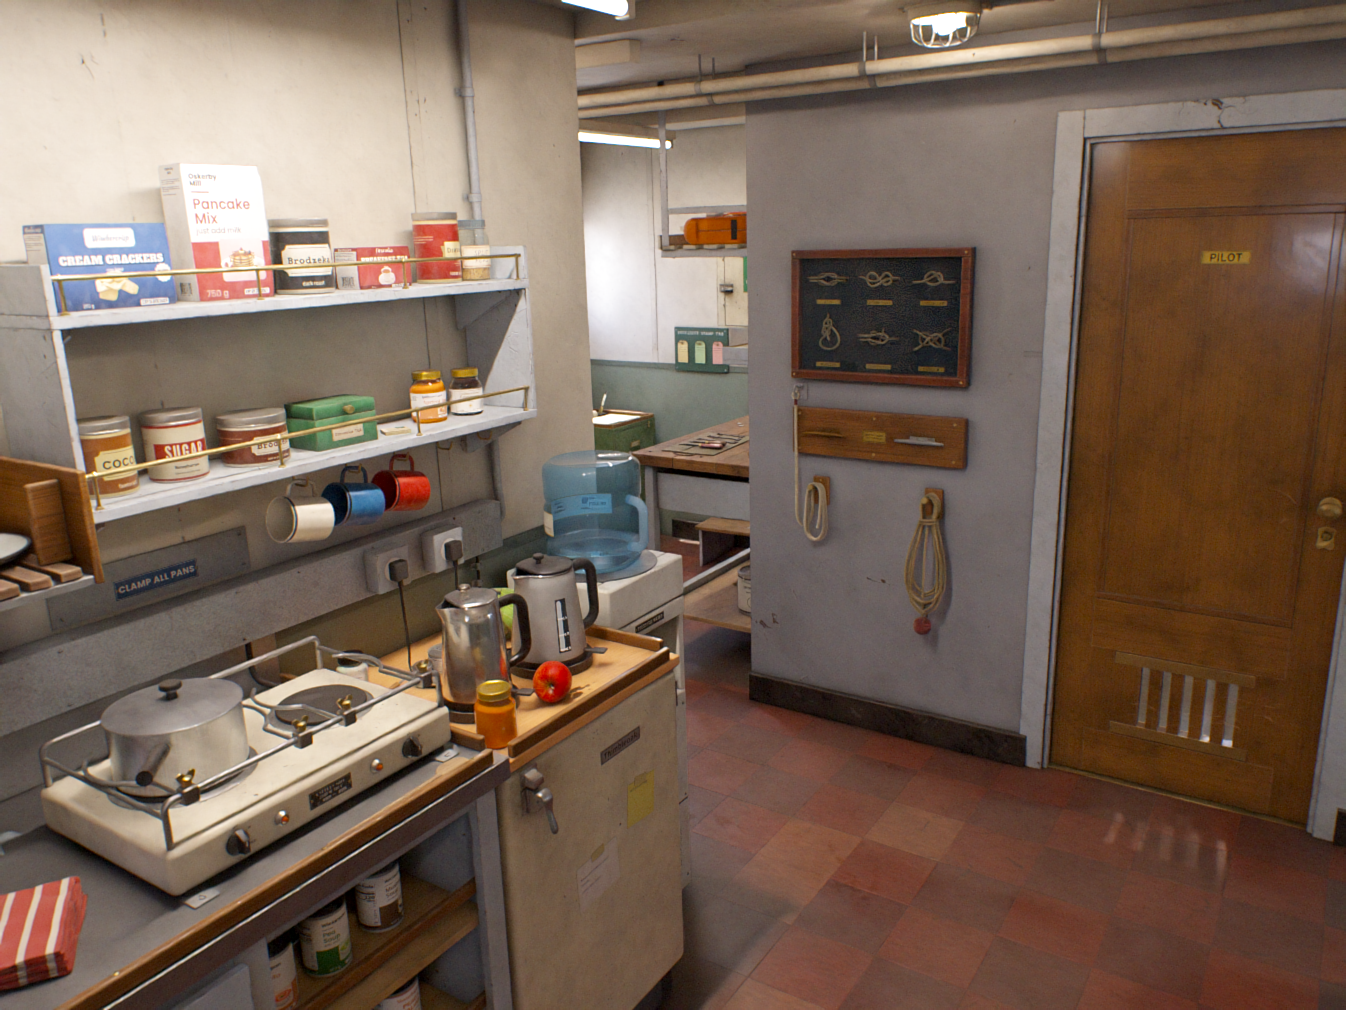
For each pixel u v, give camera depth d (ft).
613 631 7.450
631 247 19.026
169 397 5.814
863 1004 7.814
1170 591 10.097
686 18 7.742
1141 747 10.595
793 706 12.585
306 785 4.893
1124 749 10.696
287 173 6.273
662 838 7.329
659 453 13.500
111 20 5.318
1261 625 9.716
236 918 4.278
